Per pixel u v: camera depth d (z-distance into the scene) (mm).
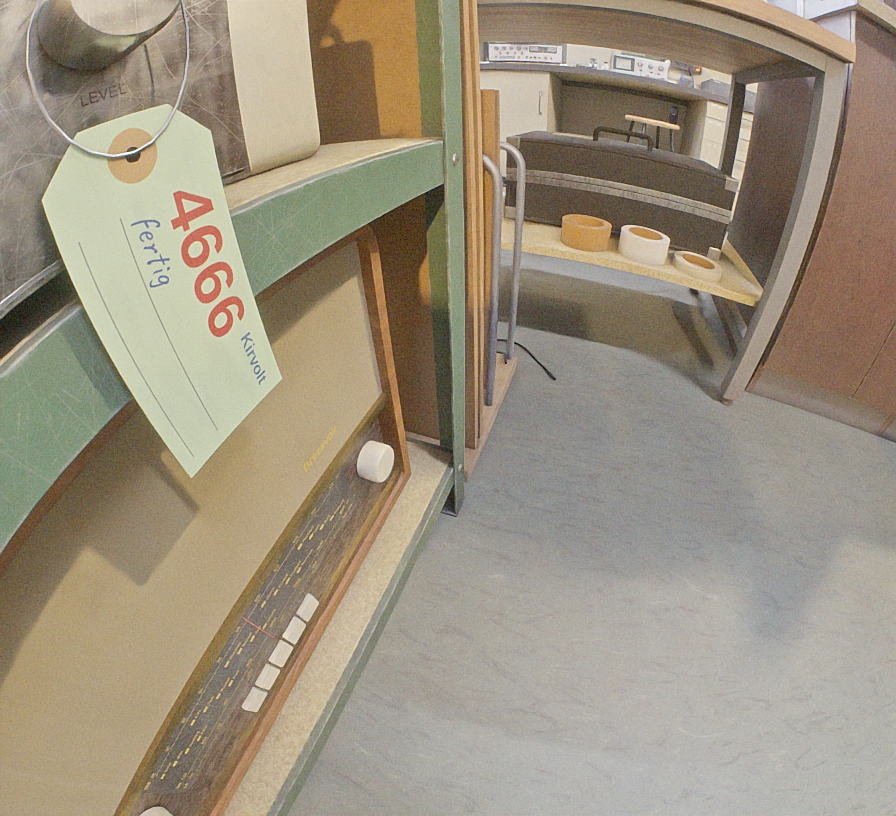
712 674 370
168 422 101
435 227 324
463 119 283
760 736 284
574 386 795
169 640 167
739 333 693
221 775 204
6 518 54
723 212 630
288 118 172
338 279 265
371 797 296
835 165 371
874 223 379
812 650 348
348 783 307
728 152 783
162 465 159
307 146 195
